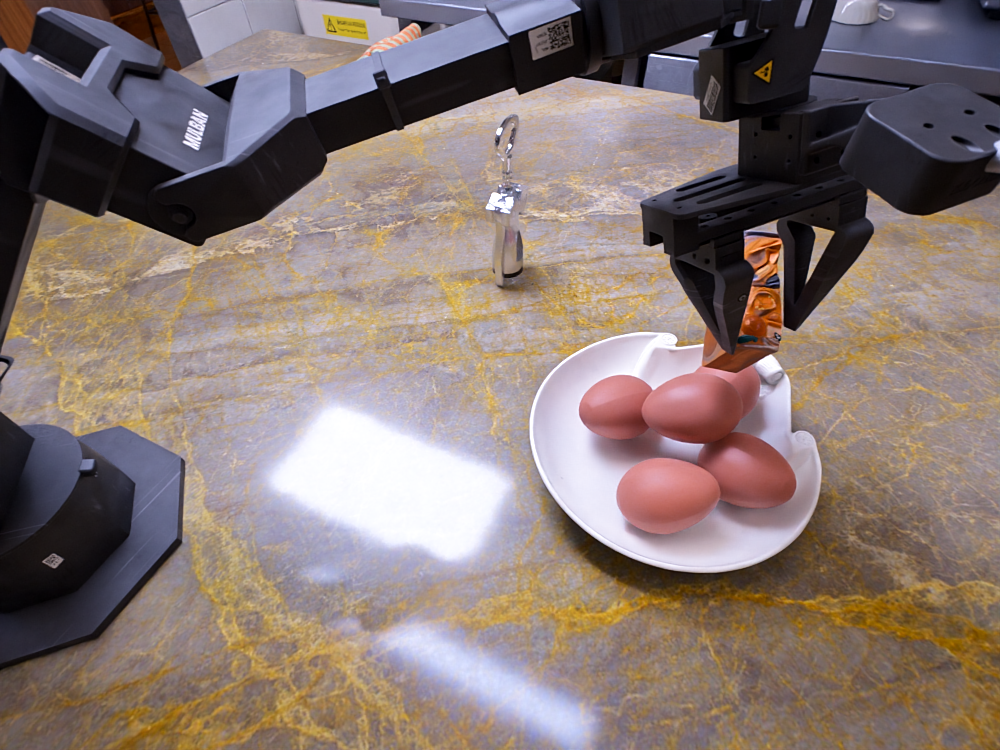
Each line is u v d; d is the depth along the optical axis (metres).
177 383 0.577
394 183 0.825
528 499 0.474
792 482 0.403
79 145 0.203
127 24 3.560
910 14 1.026
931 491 0.466
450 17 1.180
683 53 1.032
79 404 0.563
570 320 0.618
